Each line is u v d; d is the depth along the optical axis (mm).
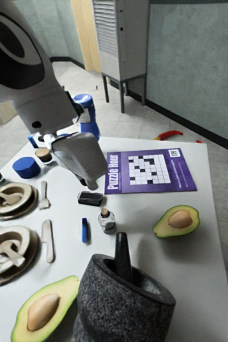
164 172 591
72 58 3997
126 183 572
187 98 1807
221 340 329
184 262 407
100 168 277
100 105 2571
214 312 351
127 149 701
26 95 268
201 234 446
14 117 2520
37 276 416
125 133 2029
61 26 3724
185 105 1867
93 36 3068
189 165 611
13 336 325
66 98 303
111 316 246
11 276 411
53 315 341
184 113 1927
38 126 282
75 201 548
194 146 677
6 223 518
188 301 363
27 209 531
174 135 1919
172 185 551
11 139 2139
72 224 495
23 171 603
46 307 338
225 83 1445
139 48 1919
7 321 371
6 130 2292
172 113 2076
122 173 605
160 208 505
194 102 1758
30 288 402
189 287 377
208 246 426
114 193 549
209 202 505
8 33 202
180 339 331
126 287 254
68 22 3367
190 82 1700
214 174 1496
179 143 697
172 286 380
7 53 193
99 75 3415
